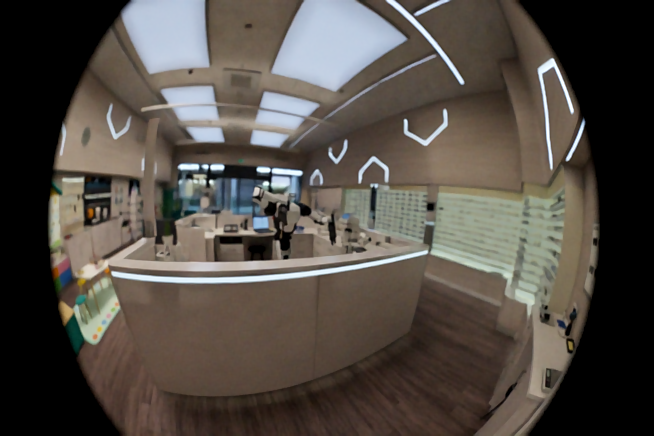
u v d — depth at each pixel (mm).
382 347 1646
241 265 941
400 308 1668
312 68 2916
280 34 1966
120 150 2328
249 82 3294
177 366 692
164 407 486
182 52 1588
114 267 456
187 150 7555
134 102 2131
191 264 814
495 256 2365
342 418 929
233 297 883
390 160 4928
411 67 2417
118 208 2852
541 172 908
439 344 1650
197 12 915
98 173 1491
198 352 781
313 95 4122
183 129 5354
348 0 1234
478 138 2467
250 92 3801
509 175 1920
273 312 1011
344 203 7414
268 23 1674
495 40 729
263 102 4334
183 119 4386
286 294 1039
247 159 9407
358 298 1332
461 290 2937
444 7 824
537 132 829
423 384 1146
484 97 2078
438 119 3327
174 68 1890
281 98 4177
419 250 1657
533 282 1074
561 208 486
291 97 4141
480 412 529
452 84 2389
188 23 1027
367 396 1136
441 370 1247
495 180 2236
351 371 1444
